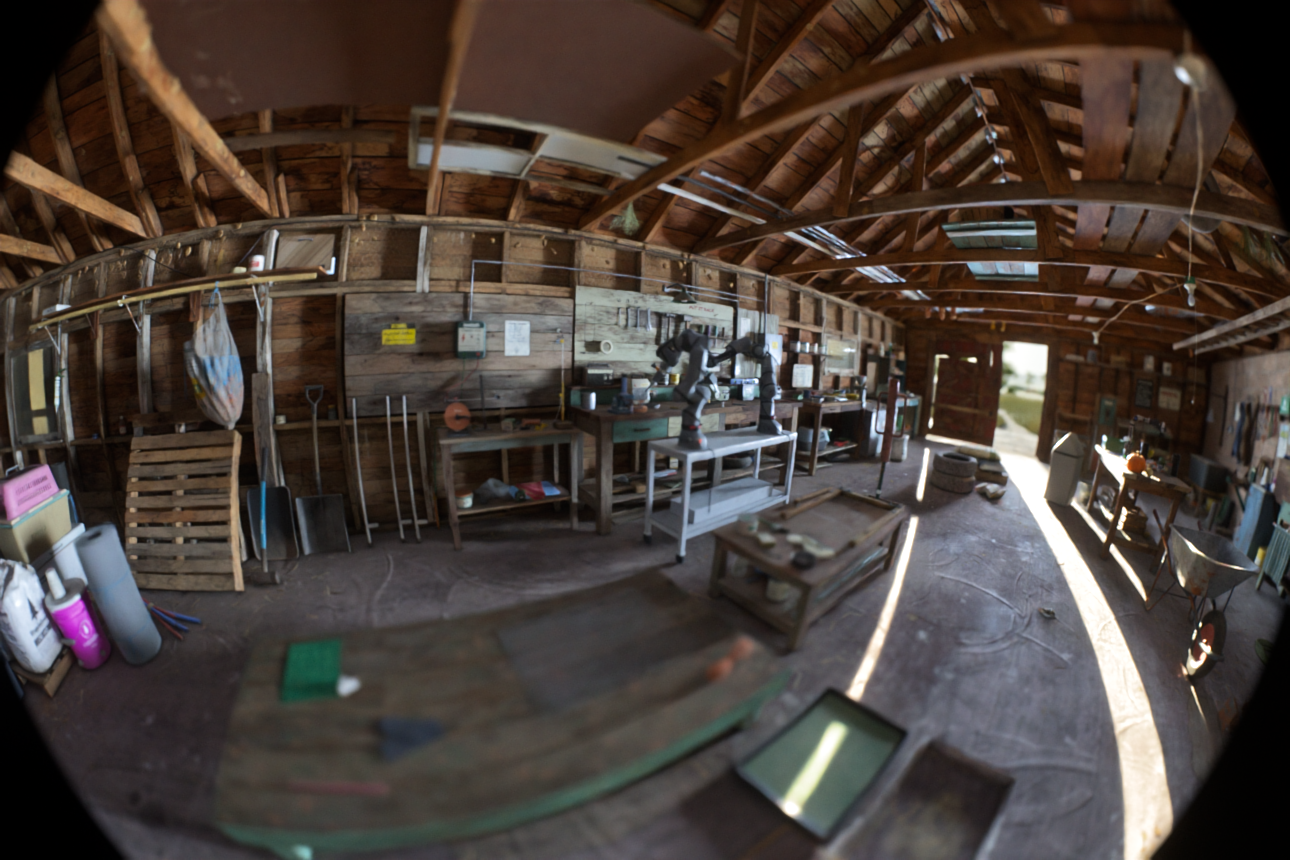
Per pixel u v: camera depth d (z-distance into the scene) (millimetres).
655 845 611
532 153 1747
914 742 807
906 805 590
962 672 1059
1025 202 1085
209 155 678
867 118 2191
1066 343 3761
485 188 2280
